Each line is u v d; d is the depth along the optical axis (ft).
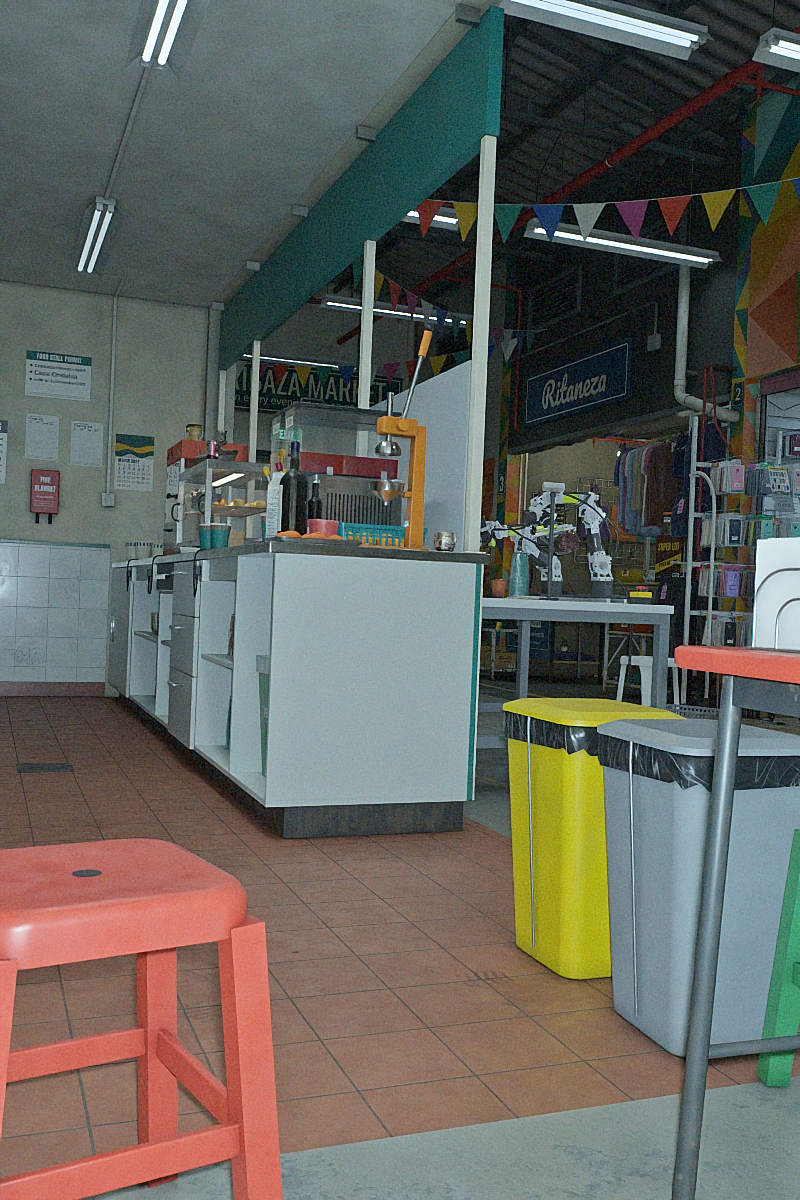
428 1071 5.780
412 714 11.594
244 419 43.542
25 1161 4.717
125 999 6.615
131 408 24.692
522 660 19.181
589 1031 6.412
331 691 11.263
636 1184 4.733
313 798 11.217
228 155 16.358
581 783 7.156
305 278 18.363
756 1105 5.539
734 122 26.364
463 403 14.193
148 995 4.452
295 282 18.963
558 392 33.863
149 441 24.849
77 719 20.248
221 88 14.184
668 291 28.690
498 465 37.844
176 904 3.609
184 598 15.510
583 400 32.420
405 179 14.028
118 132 15.691
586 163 30.210
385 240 38.859
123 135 15.749
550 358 34.611
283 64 13.472
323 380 36.737
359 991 6.909
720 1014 6.083
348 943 7.853
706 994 4.095
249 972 3.728
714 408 25.654
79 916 3.433
